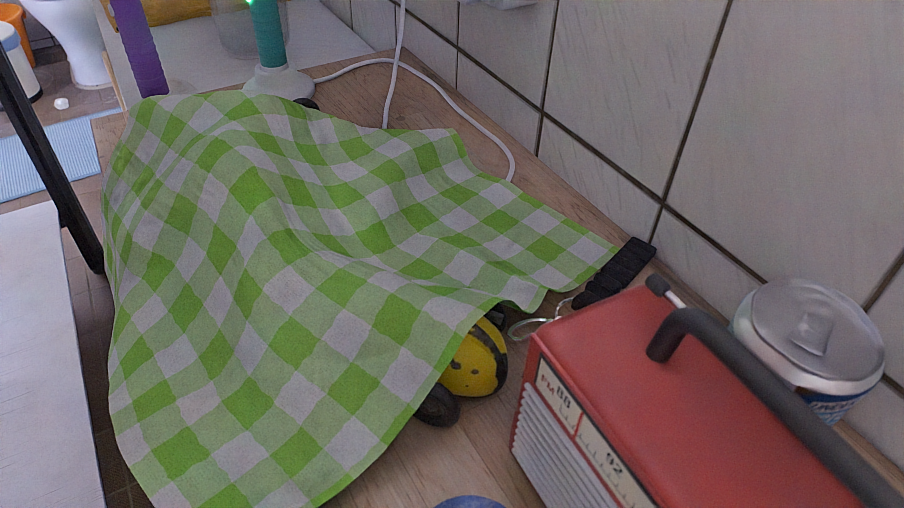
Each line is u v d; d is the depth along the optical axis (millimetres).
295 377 359
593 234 496
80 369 1075
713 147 398
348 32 895
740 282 416
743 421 237
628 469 227
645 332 270
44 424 990
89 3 2027
